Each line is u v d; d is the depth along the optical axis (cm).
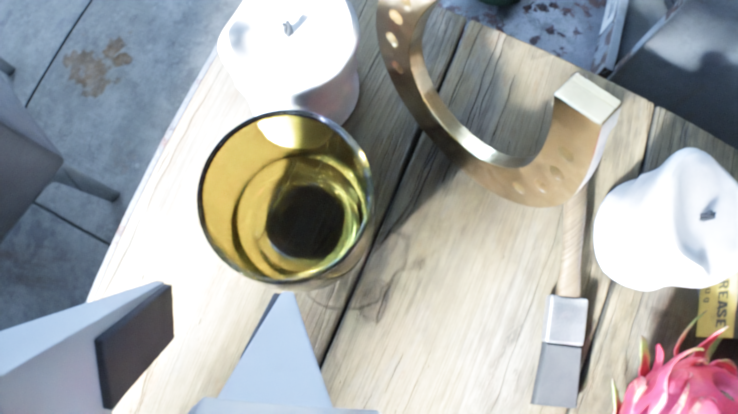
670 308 27.4
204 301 26.9
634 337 27.0
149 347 8.6
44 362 5.4
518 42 31.0
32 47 129.1
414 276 27.5
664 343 26.9
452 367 26.5
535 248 28.0
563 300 26.1
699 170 21.6
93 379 6.7
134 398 25.6
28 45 129.3
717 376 20.7
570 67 30.7
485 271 27.7
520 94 30.1
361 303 27.1
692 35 34.0
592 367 26.6
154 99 125.6
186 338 26.4
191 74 127.3
